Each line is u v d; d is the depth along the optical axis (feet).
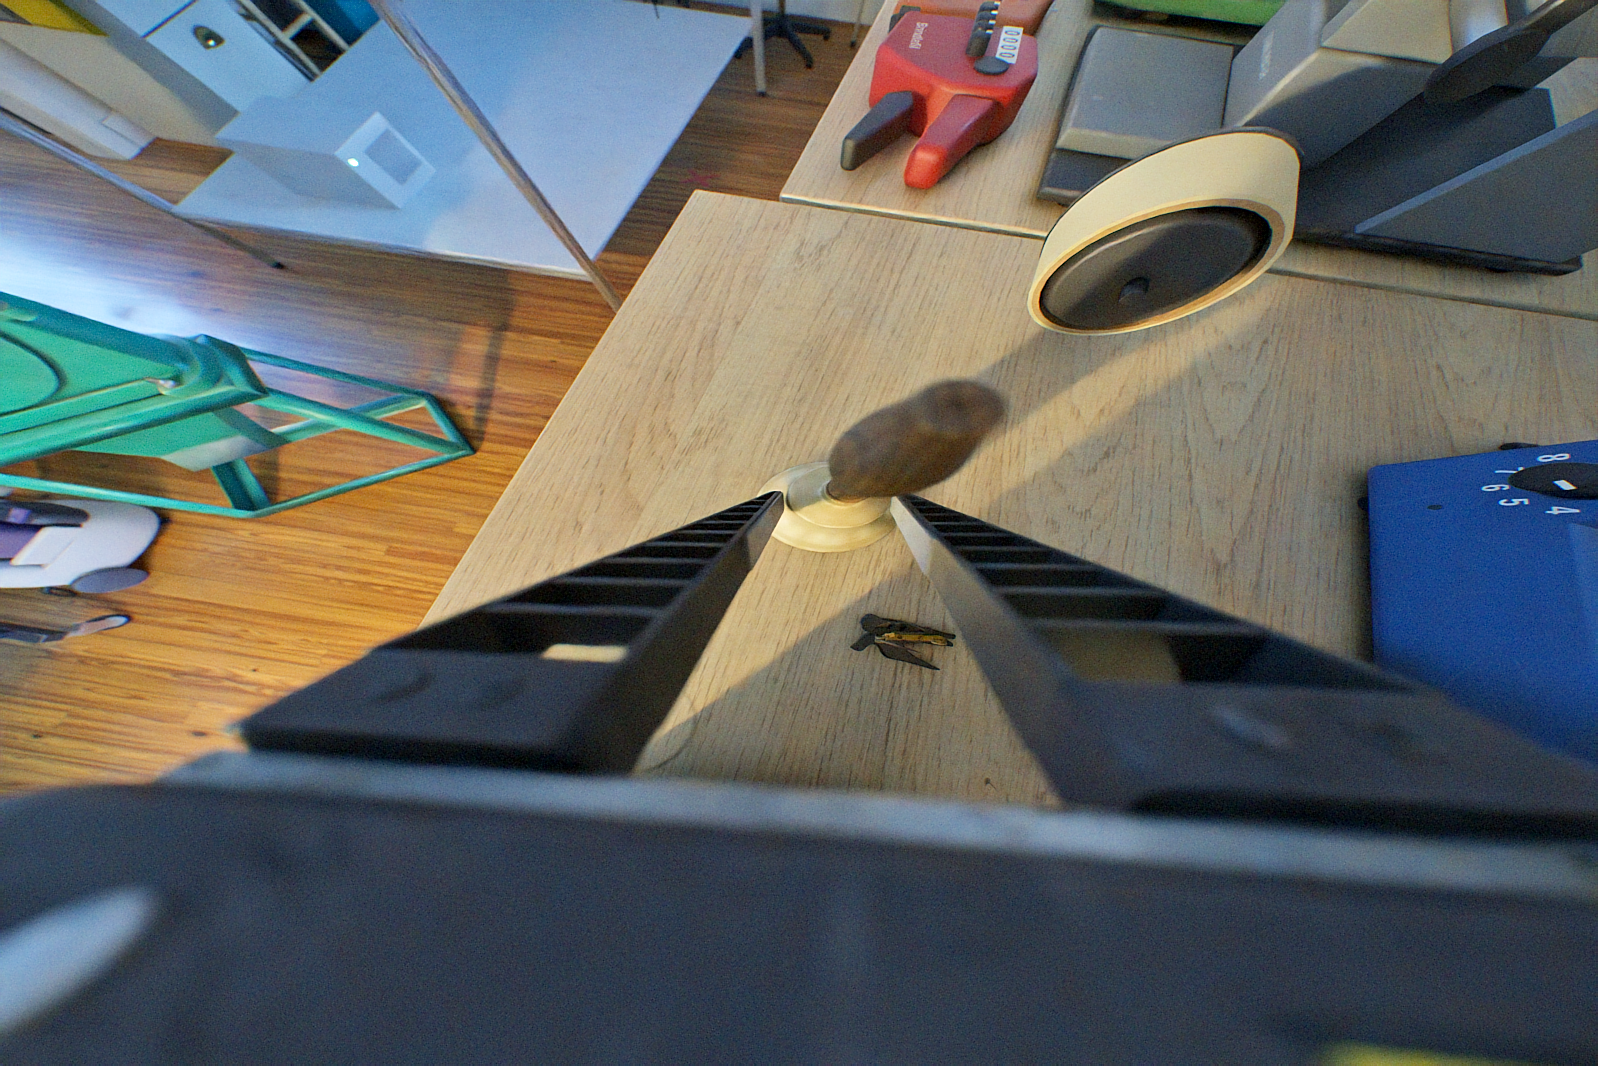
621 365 0.721
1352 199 0.824
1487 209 0.714
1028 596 0.195
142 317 3.873
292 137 2.953
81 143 4.236
